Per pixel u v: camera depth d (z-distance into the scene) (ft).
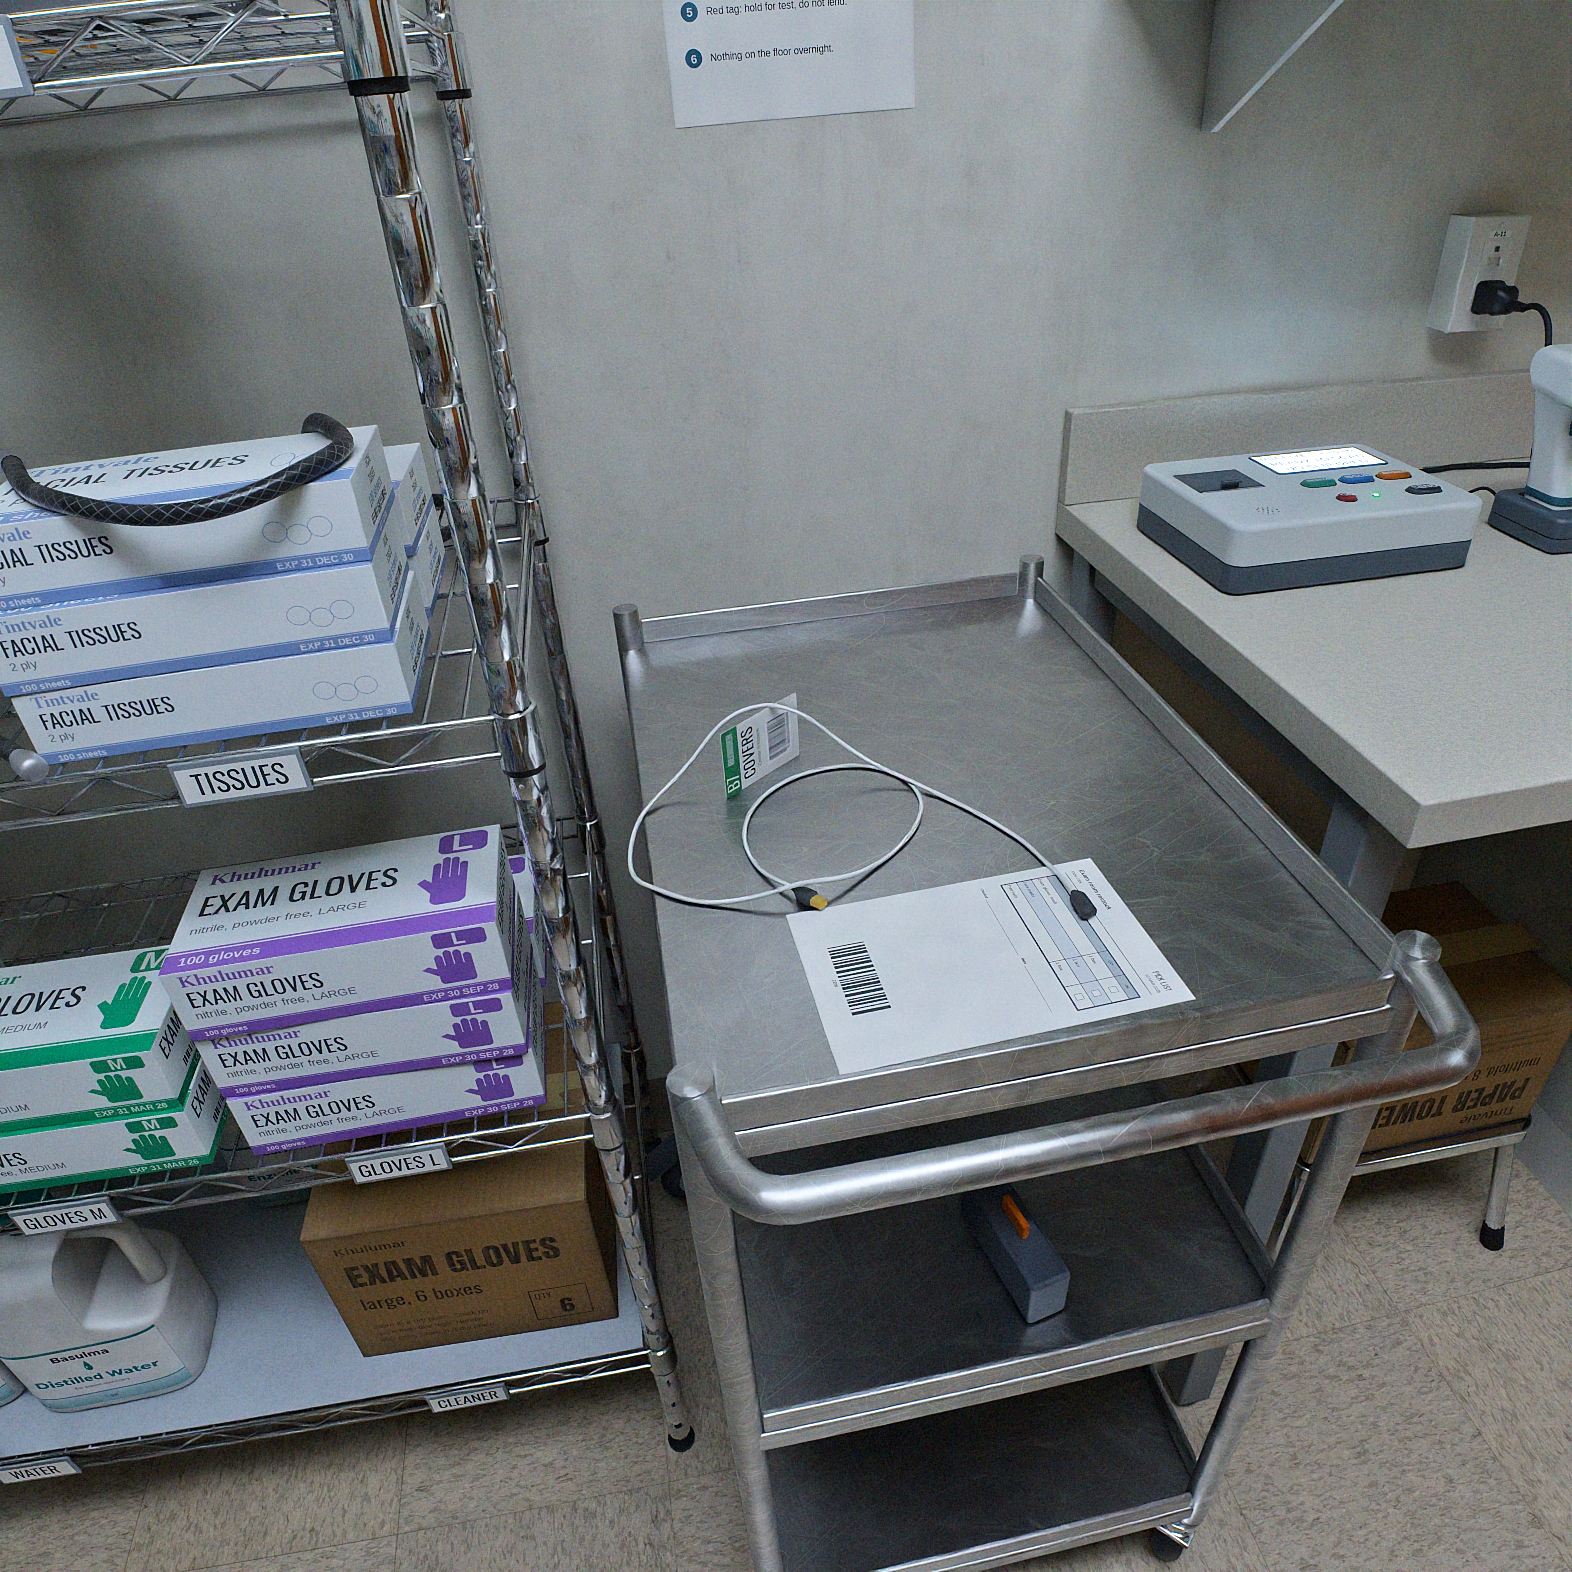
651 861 2.489
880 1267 2.786
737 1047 1.996
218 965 2.441
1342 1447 3.793
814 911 2.306
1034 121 3.123
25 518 1.884
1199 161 3.262
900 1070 1.826
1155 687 4.331
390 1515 3.790
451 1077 2.776
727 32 2.867
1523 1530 3.507
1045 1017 2.011
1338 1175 2.252
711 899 2.362
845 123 3.042
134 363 3.043
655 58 2.872
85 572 1.943
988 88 3.054
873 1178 1.597
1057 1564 3.550
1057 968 2.118
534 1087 2.854
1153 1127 1.647
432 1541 3.712
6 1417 3.423
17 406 3.043
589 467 3.453
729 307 3.263
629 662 3.352
